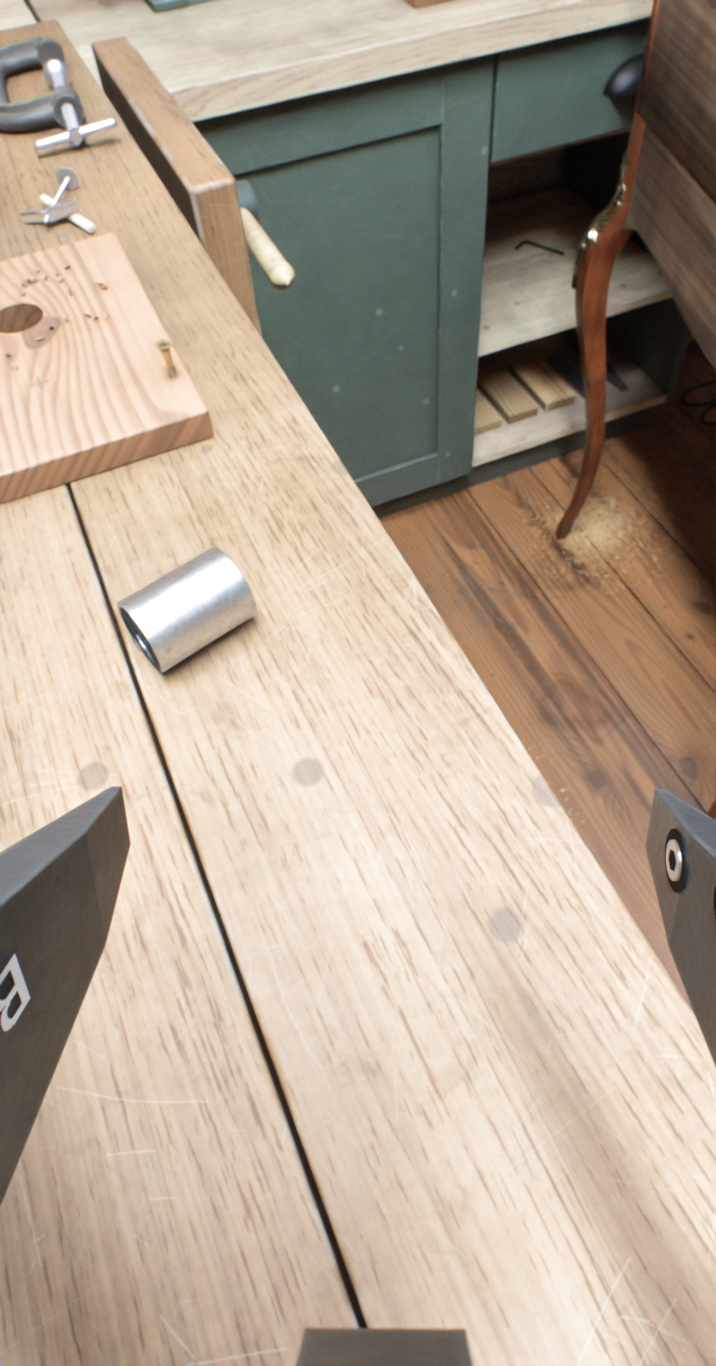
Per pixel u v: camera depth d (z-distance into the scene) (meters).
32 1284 0.230
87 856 0.110
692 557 1.569
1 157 0.619
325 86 0.978
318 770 0.318
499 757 0.318
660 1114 0.248
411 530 1.635
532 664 1.446
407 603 0.362
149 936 0.284
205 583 0.332
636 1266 0.227
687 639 1.463
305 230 1.127
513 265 1.576
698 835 0.108
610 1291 0.224
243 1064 0.260
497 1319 0.222
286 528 0.390
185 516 0.397
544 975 0.272
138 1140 0.249
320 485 0.406
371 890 0.290
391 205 1.150
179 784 0.317
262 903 0.289
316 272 1.178
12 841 0.306
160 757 0.330
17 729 0.333
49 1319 0.225
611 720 1.376
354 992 0.271
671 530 1.610
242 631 0.357
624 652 1.453
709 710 1.380
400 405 1.415
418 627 0.354
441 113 1.078
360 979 0.273
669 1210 0.234
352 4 1.043
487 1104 0.251
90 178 0.595
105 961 0.280
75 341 0.454
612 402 1.678
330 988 0.272
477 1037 0.262
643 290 1.515
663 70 0.941
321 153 1.054
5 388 0.432
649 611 1.502
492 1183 0.239
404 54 0.987
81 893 0.109
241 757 0.322
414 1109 0.251
